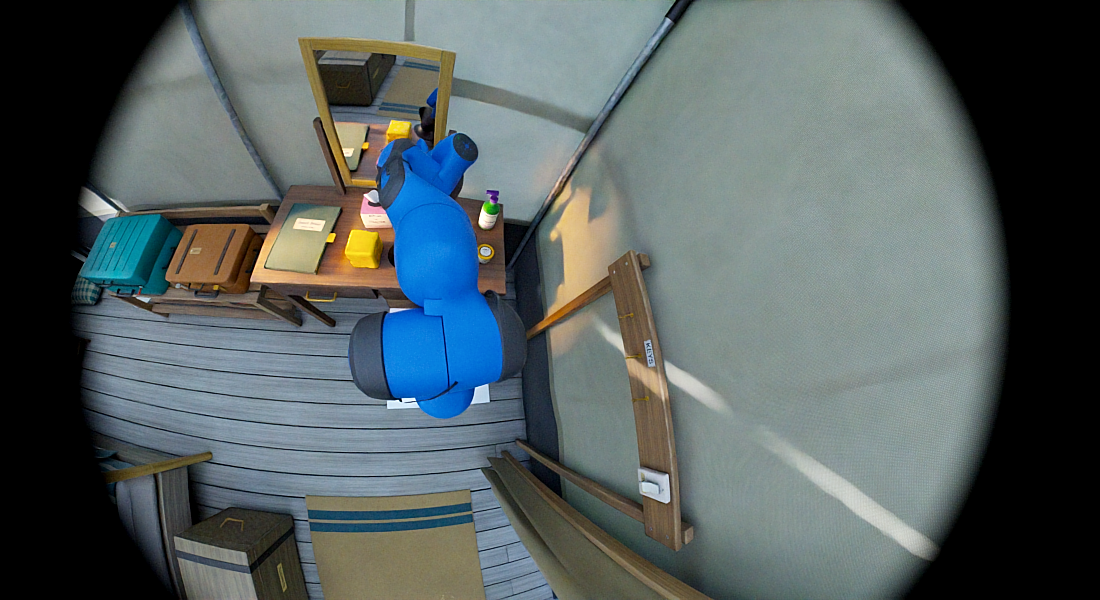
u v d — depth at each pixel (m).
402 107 0.531
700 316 0.448
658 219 0.550
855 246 0.186
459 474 1.217
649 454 0.446
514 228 1.401
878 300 0.161
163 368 0.565
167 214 0.452
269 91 0.383
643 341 0.503
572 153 0.910
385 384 0.201
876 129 0.127
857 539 0.107
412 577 0.848
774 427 0.285
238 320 0.928
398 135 0.622
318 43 0.281
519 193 1.126
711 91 0.370
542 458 1.014
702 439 0.412
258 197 0.734
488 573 1.013
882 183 0.139
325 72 0.358
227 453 0.666
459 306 0.251
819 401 0.226
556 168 0.984
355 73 0.393
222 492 0.563
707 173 0.414
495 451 1.349
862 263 0.179
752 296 0.344
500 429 1.413
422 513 1.041
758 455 0.296
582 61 0.545
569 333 0.967
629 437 0.618
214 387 0.742
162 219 0.407
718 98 0.359
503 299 1.755
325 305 1.226
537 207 1.236
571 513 0.587
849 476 0.154
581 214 0.918
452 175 0.438
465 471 1.237
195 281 0.502
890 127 0.108
